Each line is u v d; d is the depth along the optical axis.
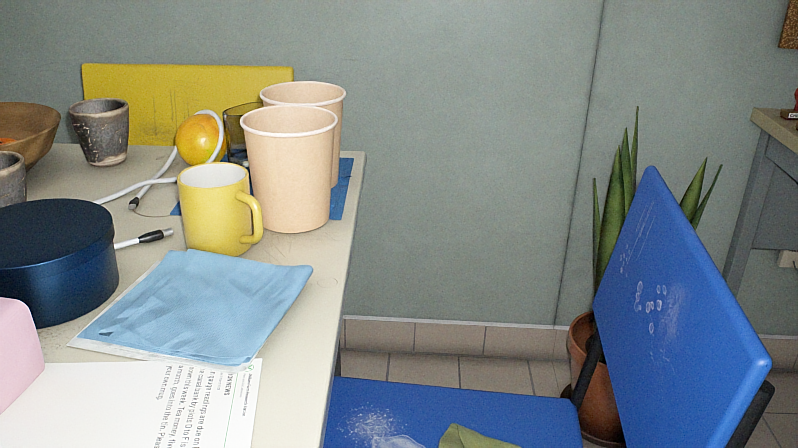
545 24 1.435
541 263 1.693
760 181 1.439
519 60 1.472
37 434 0.514
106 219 0.694
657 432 0.621
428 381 1.724
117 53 1.511
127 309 0.663
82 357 0.604
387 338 1.811
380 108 1.537
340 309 0.692
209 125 0.987
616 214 1.296
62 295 0.638
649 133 1.529
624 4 1.407
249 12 1.456
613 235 1.322
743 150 1.533
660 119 1.513
